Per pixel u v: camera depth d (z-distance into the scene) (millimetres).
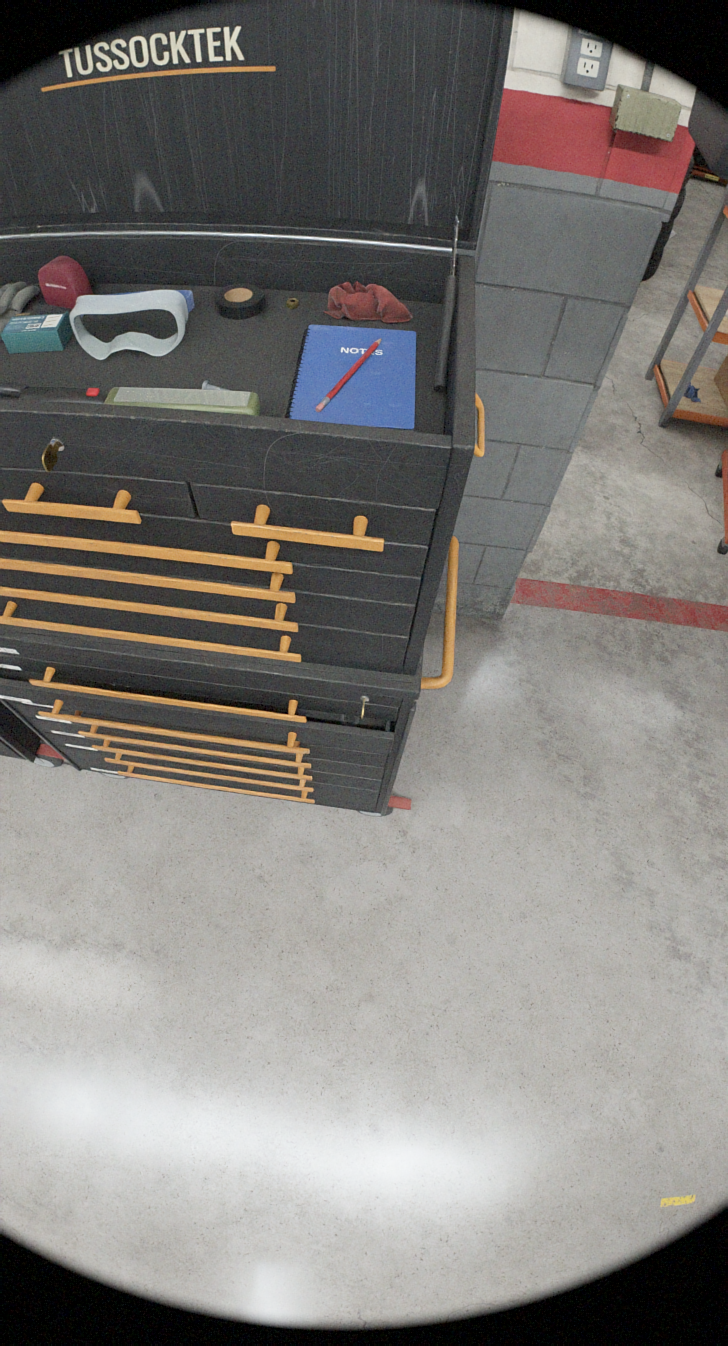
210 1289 1182
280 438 583
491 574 1986
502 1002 1565
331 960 1618
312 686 1013
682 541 2439
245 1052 1493
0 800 1825
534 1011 1553
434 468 590
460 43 574
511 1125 1407
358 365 717
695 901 1700
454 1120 1416
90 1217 1261
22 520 751
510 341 1274
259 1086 1452
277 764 1404
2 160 740
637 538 2439
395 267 799
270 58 615
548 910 1692
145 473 650
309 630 892
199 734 1206
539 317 1214
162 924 1655
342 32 579
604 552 2394
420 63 604
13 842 1759
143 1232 1253
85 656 1027
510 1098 1441
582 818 1833
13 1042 1475
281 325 795
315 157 724
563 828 1817
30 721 1407
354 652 931
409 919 1677
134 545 714
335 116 675
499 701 2038
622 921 1674
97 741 1448
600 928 1665
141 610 840
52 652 1040
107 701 1113
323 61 615
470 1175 1347
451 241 768
